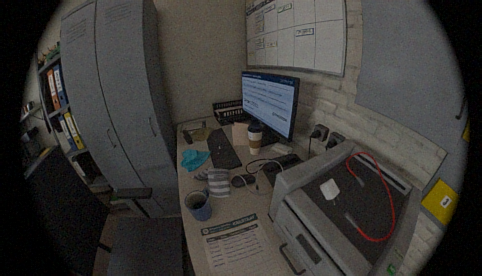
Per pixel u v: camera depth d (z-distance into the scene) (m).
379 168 0.287
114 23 0.321
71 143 0.498
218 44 1.052
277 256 0.287
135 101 0.564
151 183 0.804
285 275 0.228
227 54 1.130
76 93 0.341
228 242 0.337
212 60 1.100
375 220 0.173
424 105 0.138
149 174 0.770
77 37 0.215
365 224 0.176
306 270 0.203
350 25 0.331
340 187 0.286
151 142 0.698
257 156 0.738
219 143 0.831
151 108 0.624
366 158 0.337
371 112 0.379
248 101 0.946
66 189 0.195
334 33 0.404
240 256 0.295
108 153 0.573
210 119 1.222
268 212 0.437
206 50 1.035
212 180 0.503
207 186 0.537
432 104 0.112
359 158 0.365
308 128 0.741
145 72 0.531
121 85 0.490
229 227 0.387
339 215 0.217
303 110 0.746
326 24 0.416
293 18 0.563
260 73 0.727
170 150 0.853
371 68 0.274
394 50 0.180
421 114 0.152
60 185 0.168
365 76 0.304
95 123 0.472
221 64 1.152
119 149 0.606
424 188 0.157
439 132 0.098
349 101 0.465
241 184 0.532
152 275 0.275
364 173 0.310
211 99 1.264
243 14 0.990
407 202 0.150
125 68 0.466
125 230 0.432
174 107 1.135
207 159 0.720
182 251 0.425
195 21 0.866
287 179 0.293
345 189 0.276
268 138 0.877
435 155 0.132
